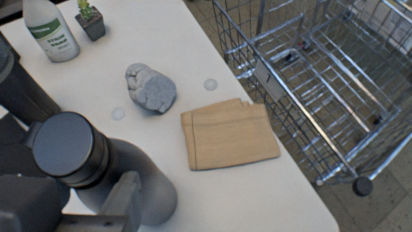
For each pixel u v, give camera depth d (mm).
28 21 444
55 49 500
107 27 603
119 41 567
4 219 62
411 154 915
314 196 297
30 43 581
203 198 318
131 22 610
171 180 342
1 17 1880
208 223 290
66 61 533
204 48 533
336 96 1100
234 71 1452
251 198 310
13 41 590
